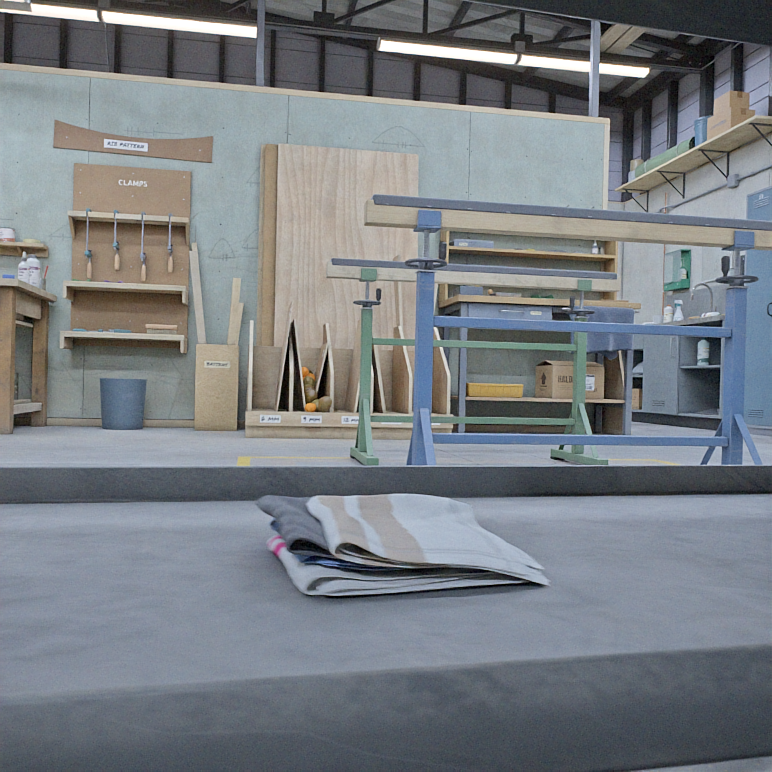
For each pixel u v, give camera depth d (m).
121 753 0.146
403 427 4.197
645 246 8.030
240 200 4.833
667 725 0.175
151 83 4.730
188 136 4.773
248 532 0.420
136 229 4.703
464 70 8.186
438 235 5.063
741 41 0.475
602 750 0.171
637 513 0.516
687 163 7.011
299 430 4.096
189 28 6.253
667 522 0.484
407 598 0.298
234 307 4.542
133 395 4.437
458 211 1.917
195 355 4.794
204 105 4.788
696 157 6.824
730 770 0.619
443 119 5.061
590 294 5.258
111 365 4.705
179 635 0.249
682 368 6.402
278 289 4.726
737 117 6.191
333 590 0.294
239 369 4.842
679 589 0.322
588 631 0.263
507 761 0.165
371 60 8.007
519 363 5.172
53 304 4.642
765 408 5.421
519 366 5.172
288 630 0.257
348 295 4.803
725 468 0.625
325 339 4.458
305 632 0.255
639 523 0.478
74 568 0.332
